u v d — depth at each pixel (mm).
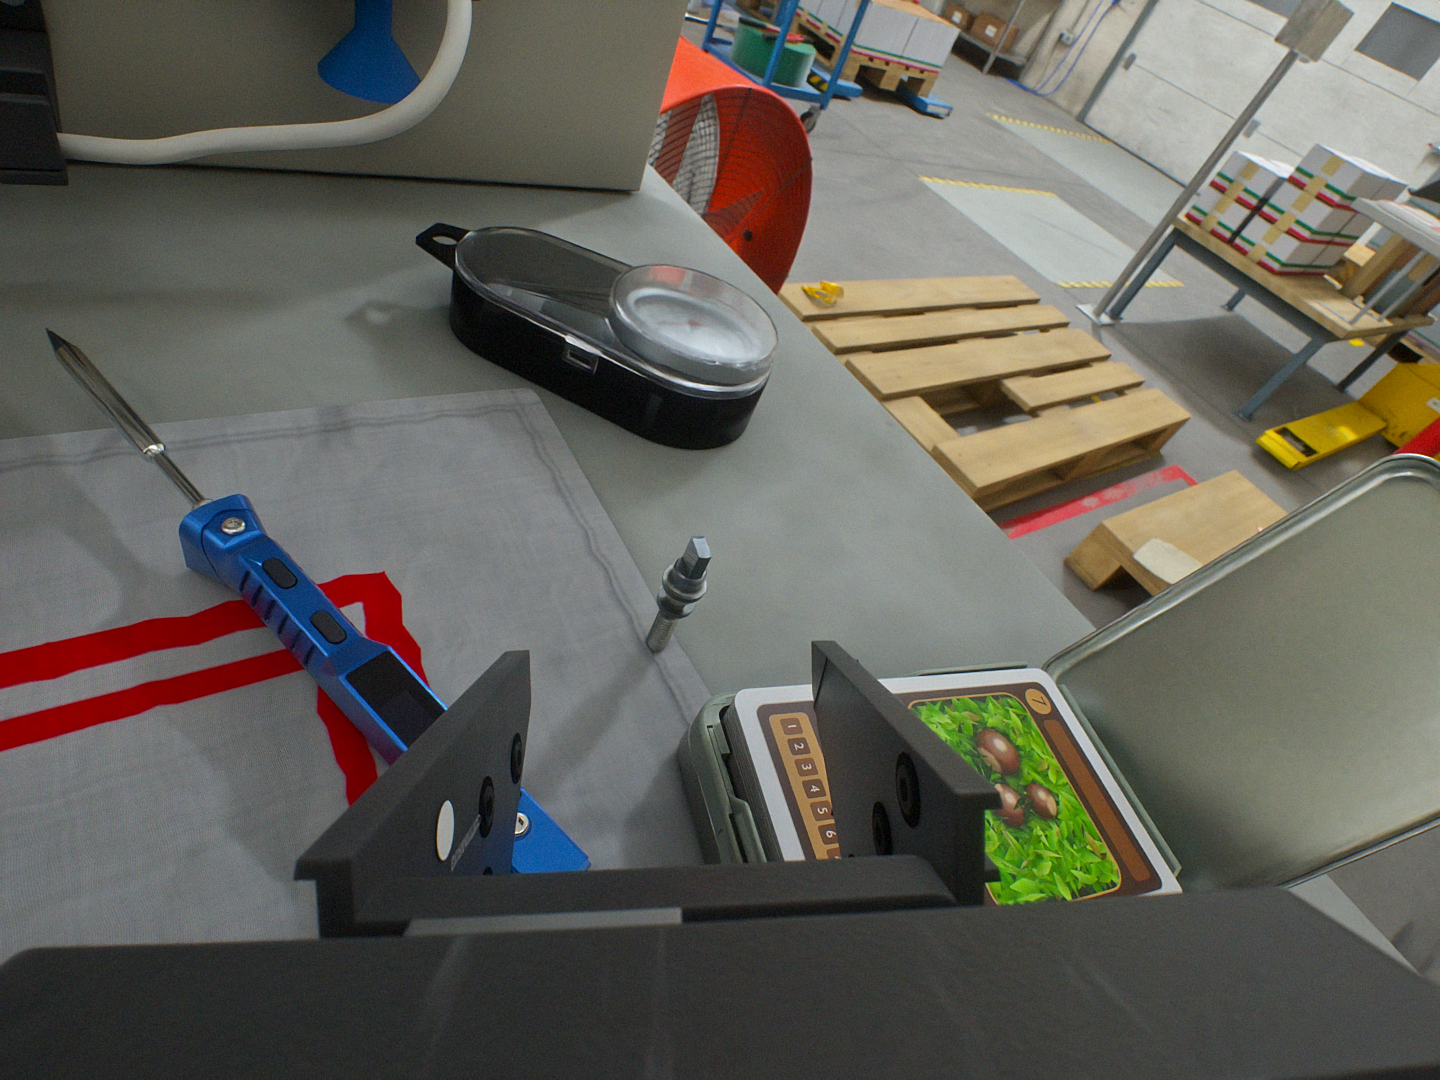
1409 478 178
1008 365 2136
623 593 202
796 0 3010
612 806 161
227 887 129
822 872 68
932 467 299
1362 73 5137
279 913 129
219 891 128
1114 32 6437
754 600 218
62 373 194
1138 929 52
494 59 302
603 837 156
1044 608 260
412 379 236
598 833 156
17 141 171
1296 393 3329
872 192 3302
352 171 305
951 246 3143
